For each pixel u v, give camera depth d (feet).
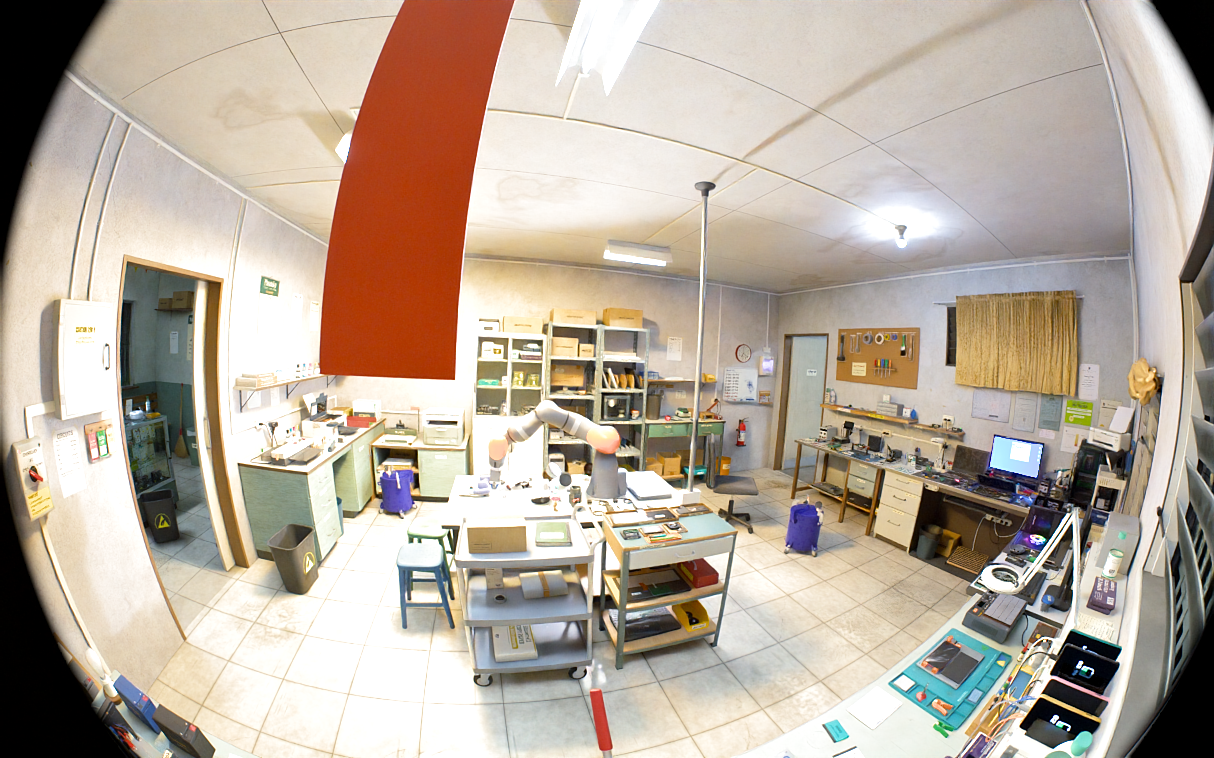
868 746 1.670
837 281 14.356
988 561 6.804
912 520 8.742
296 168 5.160
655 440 16.371
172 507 4.643
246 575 5.044
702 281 7.111
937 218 6.386
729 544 5.924
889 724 1.826
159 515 4.153
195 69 1.562
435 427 11.780
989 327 7.990
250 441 6.378
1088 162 2.255
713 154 5.716
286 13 1.709
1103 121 1.394
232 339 5.681
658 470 15.040
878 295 12.432
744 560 9.482
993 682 1.691
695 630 6.066
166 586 3.020
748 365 17.718
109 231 1.549
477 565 4.502
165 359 8.682
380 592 6.448
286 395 8.370
